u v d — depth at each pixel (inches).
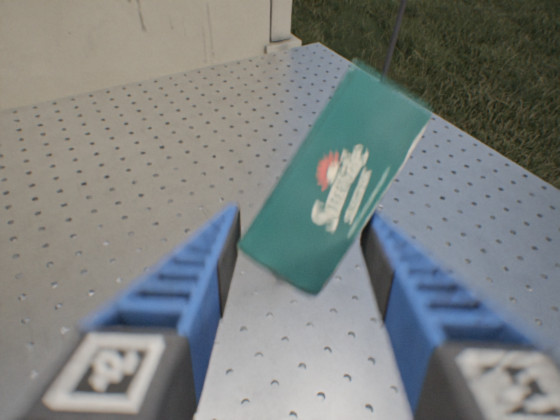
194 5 46.43
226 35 51.10
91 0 40.77
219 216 5.67
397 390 21.31
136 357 2.97
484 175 35.38
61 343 22.34
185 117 40.32
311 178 5.45
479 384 2.80
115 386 2.72
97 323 3.36
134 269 26.25
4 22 38.36
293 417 20.44
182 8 45.96
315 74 49.06
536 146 93.49
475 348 3.14
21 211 29.68
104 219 29.44
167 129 38.58
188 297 3.91
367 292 25.71
